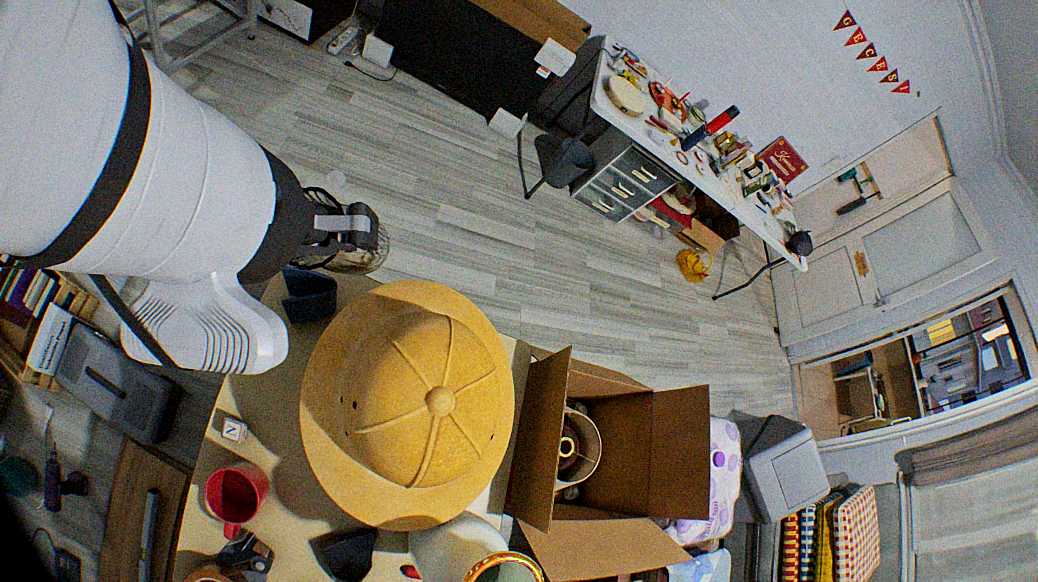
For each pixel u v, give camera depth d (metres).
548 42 1.582
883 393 3.068
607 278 2.031
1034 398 1.053
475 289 1.523
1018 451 0.918
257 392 0.404
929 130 2.479
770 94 1.979
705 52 1.849
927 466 1.410
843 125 2.028
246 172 0.103
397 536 0.425
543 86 1.786
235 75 1.144
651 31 1.802
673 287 2.359
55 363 0.280
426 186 1.594
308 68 1.419
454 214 1.623
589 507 0.906
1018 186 1.584
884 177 2.807
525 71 1.724
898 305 2.196
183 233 0.073
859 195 2.999
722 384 2.225
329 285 0.473
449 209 1.618
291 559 0.303
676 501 0.742
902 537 1.329
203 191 0.078
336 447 0.307
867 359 3.402
